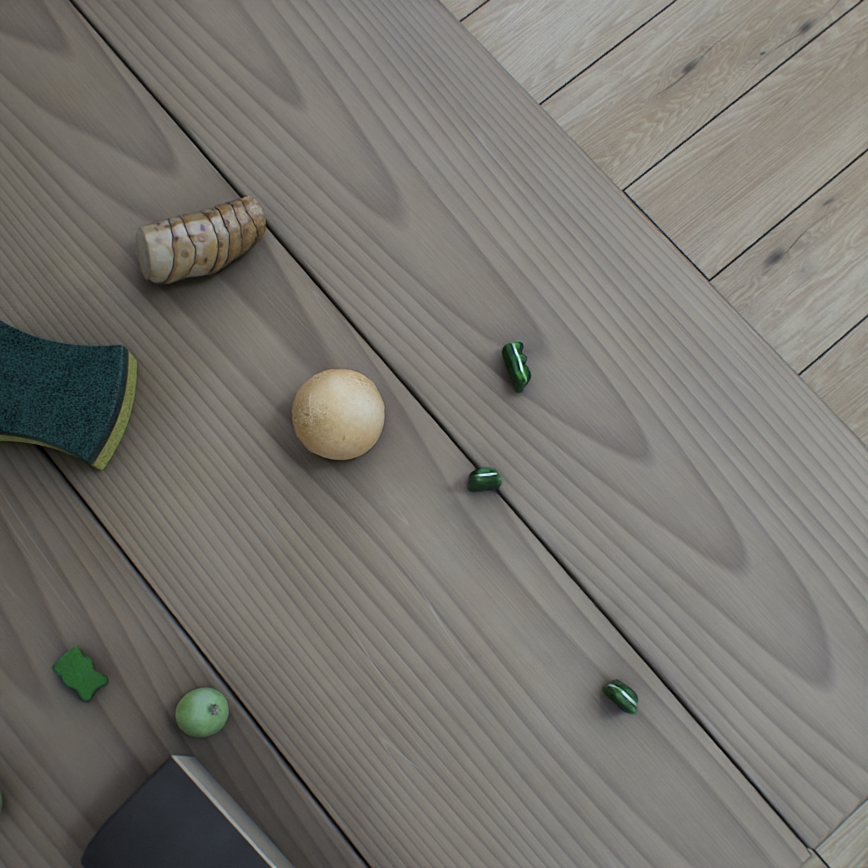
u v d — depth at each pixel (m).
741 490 0.555
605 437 0.561
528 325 0.575
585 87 1.479
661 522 0.550
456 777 0.521
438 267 0.582
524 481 0.555
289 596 0.540
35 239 0.584
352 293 0.578
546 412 0.563
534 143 0.600
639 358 0.571
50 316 0.574
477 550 0.546
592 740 0.525
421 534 0.548
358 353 0.570
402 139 0.600
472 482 0.528
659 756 0.524
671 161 1.453
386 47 0.613
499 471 0.556
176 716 0.508
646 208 1.437
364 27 0.616
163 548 0.545
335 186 0.593
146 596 0.540
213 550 0.545
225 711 0.506
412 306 0.577
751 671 0.533
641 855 0.513
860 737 0.526
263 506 0.551
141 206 0.589
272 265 0.582
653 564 0.545
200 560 0.544
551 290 0.579
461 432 0.561
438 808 0.517
